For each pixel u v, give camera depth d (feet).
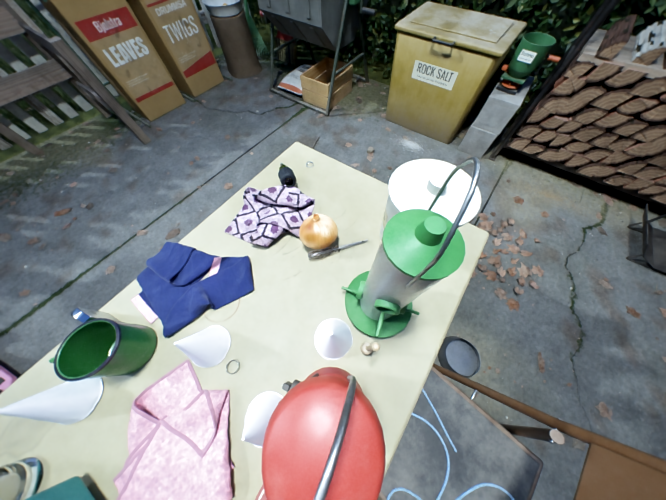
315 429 0.554
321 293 1.401
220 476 0.959
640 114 3.679
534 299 3.726
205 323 1.324
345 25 5.151
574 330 3.494
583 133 4.038
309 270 1.475
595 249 4.147
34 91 5.013
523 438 2.890
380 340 1.269
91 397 1.123
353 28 5.408
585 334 3.465
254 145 5.624
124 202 4.802
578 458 2.797
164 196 4.869
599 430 2.923
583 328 3.506
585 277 3.896
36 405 0.966
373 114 6.173
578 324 3.535
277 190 1.585
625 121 3.655
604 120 3.784
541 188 4.851
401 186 1.128
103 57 4.834
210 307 1.368
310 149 2.032
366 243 1.566
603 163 4.187
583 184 4.889
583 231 4.331
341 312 1.345
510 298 3.713
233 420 1.105
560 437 1.333
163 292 1.394
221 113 6.271
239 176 5.127
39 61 5.116
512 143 4.790
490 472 1.643
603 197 4.698
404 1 5.414
